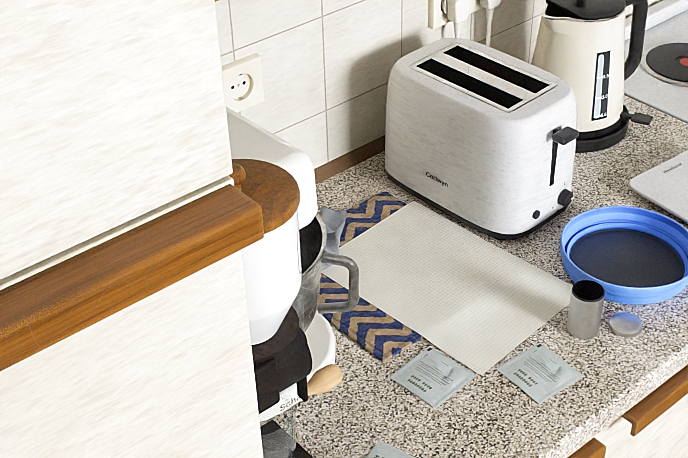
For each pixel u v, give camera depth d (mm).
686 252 1420
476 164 1418
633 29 1676
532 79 1450
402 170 1544
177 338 717
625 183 1573
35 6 537
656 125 1701
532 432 1186
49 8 542
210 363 751
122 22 575
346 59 1529
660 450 1455
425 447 1172
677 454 1510
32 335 589
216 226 647
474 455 1162
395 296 1371
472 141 1405
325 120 1558
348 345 1307
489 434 1185
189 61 617
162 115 622
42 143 576
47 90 563
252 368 785
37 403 661
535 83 1449
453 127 1421
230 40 1372
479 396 1232
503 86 1430
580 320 1289
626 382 1245
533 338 1309
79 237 623
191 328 722
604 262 1416
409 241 1465
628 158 1626
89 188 611
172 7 592
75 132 587
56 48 555
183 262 640
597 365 1269
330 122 1567
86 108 585
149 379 718
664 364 1270
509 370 1262
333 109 1559
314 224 1221
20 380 643
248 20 1376
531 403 1222
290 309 956
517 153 1378
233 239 659
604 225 1474
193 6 601
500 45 1752
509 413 1210
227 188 679
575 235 1453
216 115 649
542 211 1463
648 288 1328
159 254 626
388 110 1522
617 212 1476
